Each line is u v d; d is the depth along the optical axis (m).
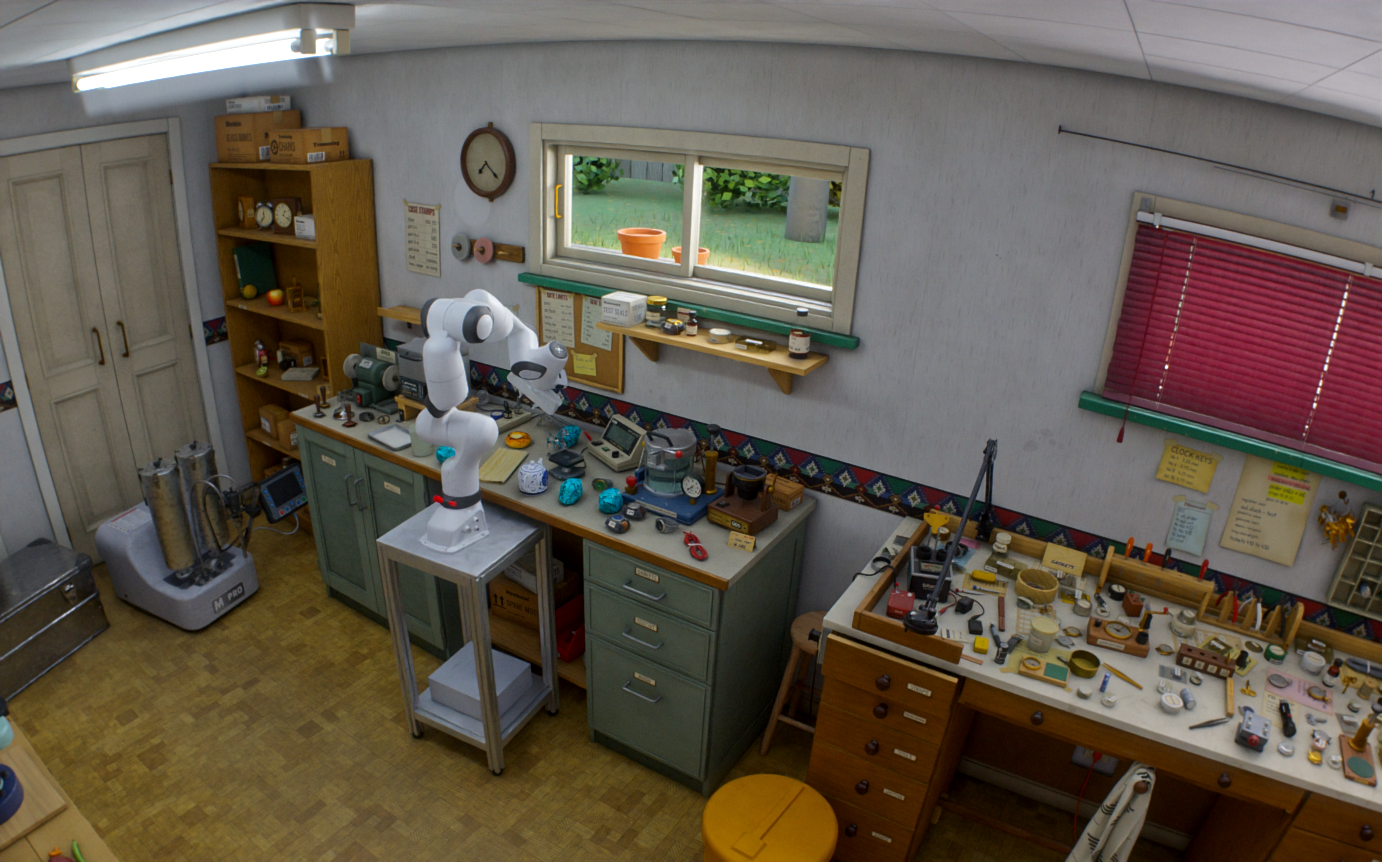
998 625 2.010
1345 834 1.469
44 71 2.025
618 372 2.907
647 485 2.596
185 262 3.533
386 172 3.183
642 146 2.548
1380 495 1.757
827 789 2.224
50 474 3.197
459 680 2.697
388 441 2.887
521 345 2.564
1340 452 1.777
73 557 2.959
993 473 2.333
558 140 2.703
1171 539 2.108
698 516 2.502
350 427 2.994
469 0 1.343
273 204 3.287
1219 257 1.767
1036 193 1.993
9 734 1.363
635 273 2.754
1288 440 1.817
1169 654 1.895
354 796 2.487
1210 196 1.764
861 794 2.119
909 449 2.448
